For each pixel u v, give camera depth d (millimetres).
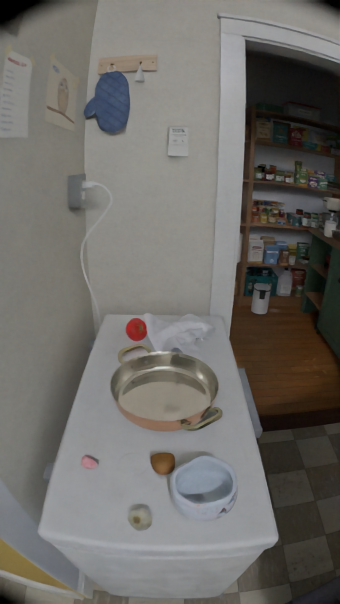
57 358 905
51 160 752
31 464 636
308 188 2714
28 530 526
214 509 466
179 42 852
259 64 2351
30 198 659
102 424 727
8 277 588
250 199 2771
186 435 710
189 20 795
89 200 1149
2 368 557
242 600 793
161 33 827
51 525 451
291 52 890
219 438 702
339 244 2305
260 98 2547
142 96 966
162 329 1056
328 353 2497
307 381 2171
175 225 1209
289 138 2692
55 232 860
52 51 549
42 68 535
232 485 538
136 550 438
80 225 1117
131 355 1001
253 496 547
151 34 827
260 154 2836
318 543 1020
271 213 2867
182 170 1111
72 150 916
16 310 632
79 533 447
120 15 765
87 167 1088
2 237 546
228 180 1115
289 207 3092
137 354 1008
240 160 1094
